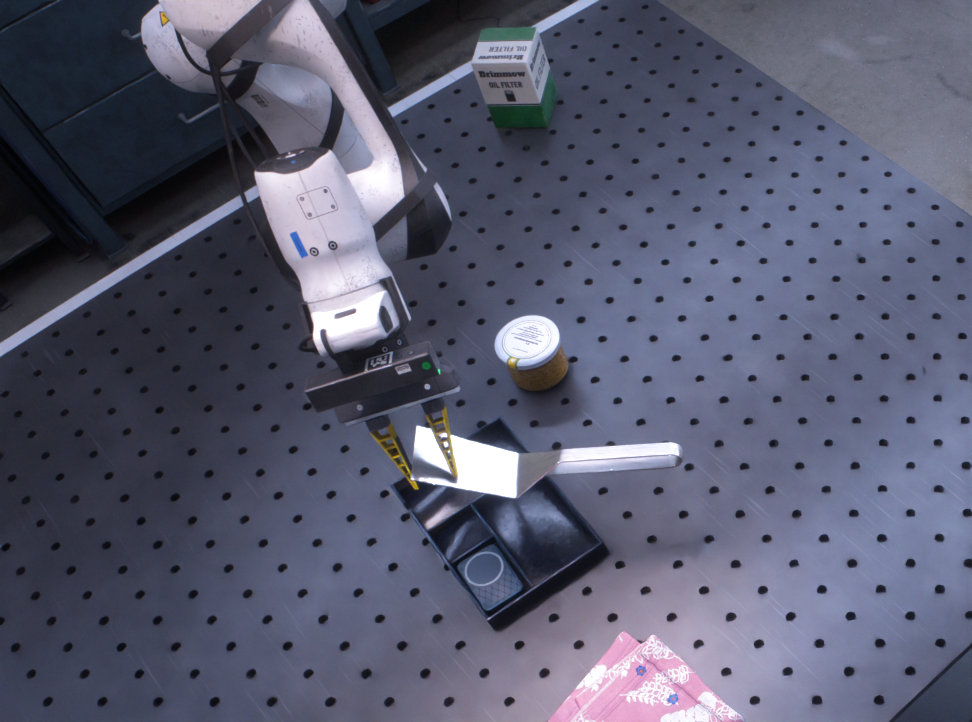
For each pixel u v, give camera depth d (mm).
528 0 3037
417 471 1081
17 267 2571
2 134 2164
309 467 1304
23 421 1339
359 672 1179
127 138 2414
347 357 957
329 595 1223
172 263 1463
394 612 1213
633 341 1394
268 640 1196
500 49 1494
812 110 1600
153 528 1264
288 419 1338
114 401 1352
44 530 1263
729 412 1342
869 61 2903
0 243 2475
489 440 1310
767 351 1386
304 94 1274
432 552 1249
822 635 1202
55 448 1319
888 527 1266
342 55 955
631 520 1269
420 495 1274
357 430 1329
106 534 1260
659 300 1436
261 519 1270
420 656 1188
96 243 2605
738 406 1346
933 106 2818
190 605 1216
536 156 1555
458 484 1103
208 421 1337
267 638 1198
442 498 1272
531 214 1500
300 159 912
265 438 1324
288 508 1277
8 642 1194
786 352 1386
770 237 1479
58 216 2652
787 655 1191
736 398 1352
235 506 1278
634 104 1607
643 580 1233
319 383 958
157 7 1130
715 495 1286
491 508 1271
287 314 1418
